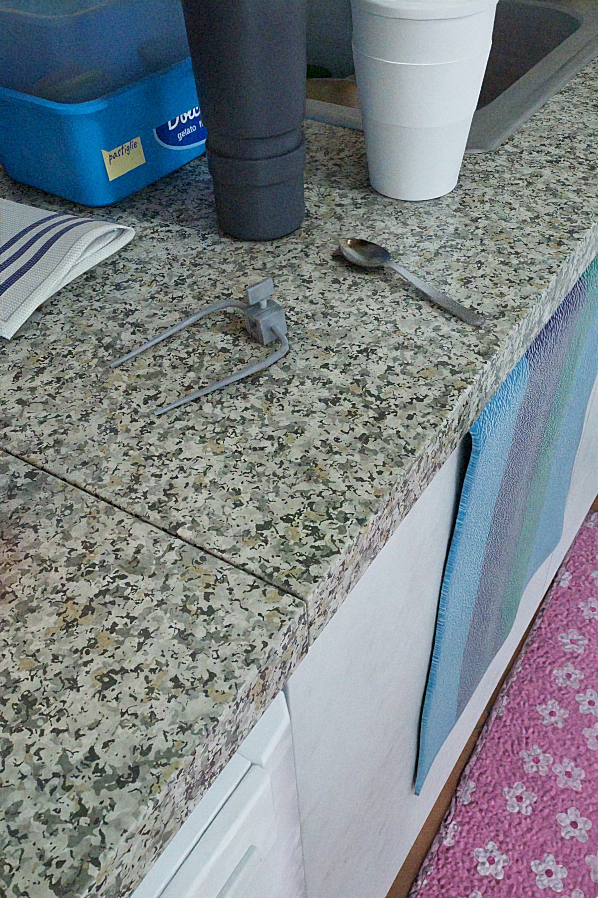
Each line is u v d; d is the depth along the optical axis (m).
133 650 0.315
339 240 0.533
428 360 0.439
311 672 0.428
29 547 0.354
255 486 0.376
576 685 1.261
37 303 0.477
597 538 1.468
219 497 0.372
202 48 0.456
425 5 0.473
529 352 0.554
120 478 0.382
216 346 0.454
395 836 0.833
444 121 0.524
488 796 1.143
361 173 0.601
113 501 0.372
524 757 1.181
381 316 0.470
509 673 1.279
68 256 0.502
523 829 1.109
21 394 0.429
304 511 0.364
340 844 0.629
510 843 1.097
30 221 0.546
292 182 0.515
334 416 0.409
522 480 0.693
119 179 0.564
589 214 0.547
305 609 0.330
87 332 0.467
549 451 0.765
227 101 0.470
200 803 0.340
